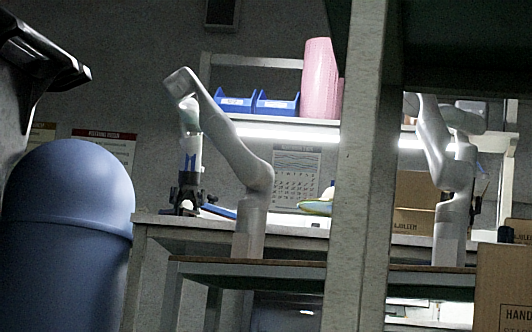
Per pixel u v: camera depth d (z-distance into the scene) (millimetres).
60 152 4068
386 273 1968
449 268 3178
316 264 3334
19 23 3000
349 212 1327
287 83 7420
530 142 7142
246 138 7372
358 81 1360
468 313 6958
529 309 1598
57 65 3280
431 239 3887
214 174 7345
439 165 3372
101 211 4024
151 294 7222
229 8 7440
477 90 2022
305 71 4679
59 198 3983
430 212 4138
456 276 3167
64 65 3267
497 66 2012
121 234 4078
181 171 4123
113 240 4052
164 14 7630
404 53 1998
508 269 1616
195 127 4115
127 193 4134
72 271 3944
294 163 7292
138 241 4044
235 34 7537
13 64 3176
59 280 3927
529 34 1848
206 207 4633
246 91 7442
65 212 3975
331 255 1318
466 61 2004
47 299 3910
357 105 1354
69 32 7684
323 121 4558
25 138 3273
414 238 3894
